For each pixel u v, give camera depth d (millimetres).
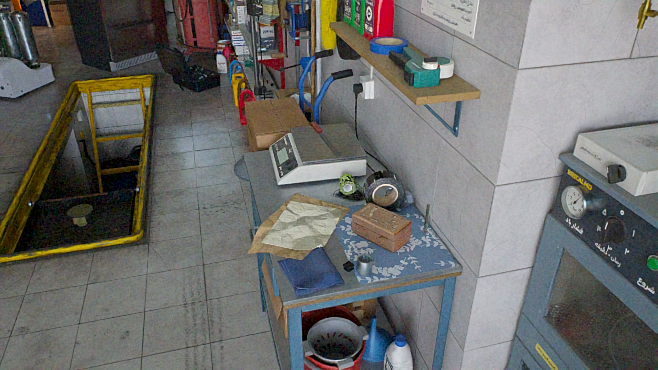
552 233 1263
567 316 1409
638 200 1012
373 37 1560
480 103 1227
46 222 3331
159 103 4787
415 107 1606
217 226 3059
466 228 1384
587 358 1269
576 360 1240
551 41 1056
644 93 1195
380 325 2103
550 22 1033
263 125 2178
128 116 5548
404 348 1759
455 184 1412
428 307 1727
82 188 5117
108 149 5670
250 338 2303
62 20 7455
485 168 1245
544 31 1039
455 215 1438
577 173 1154
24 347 2262
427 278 1412
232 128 4290
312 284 1347
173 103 4786
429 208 1522
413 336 1912
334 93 2550
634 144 1105
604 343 1325
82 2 5325
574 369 1252
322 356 1650
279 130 2130
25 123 4395
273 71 4487
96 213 3549
